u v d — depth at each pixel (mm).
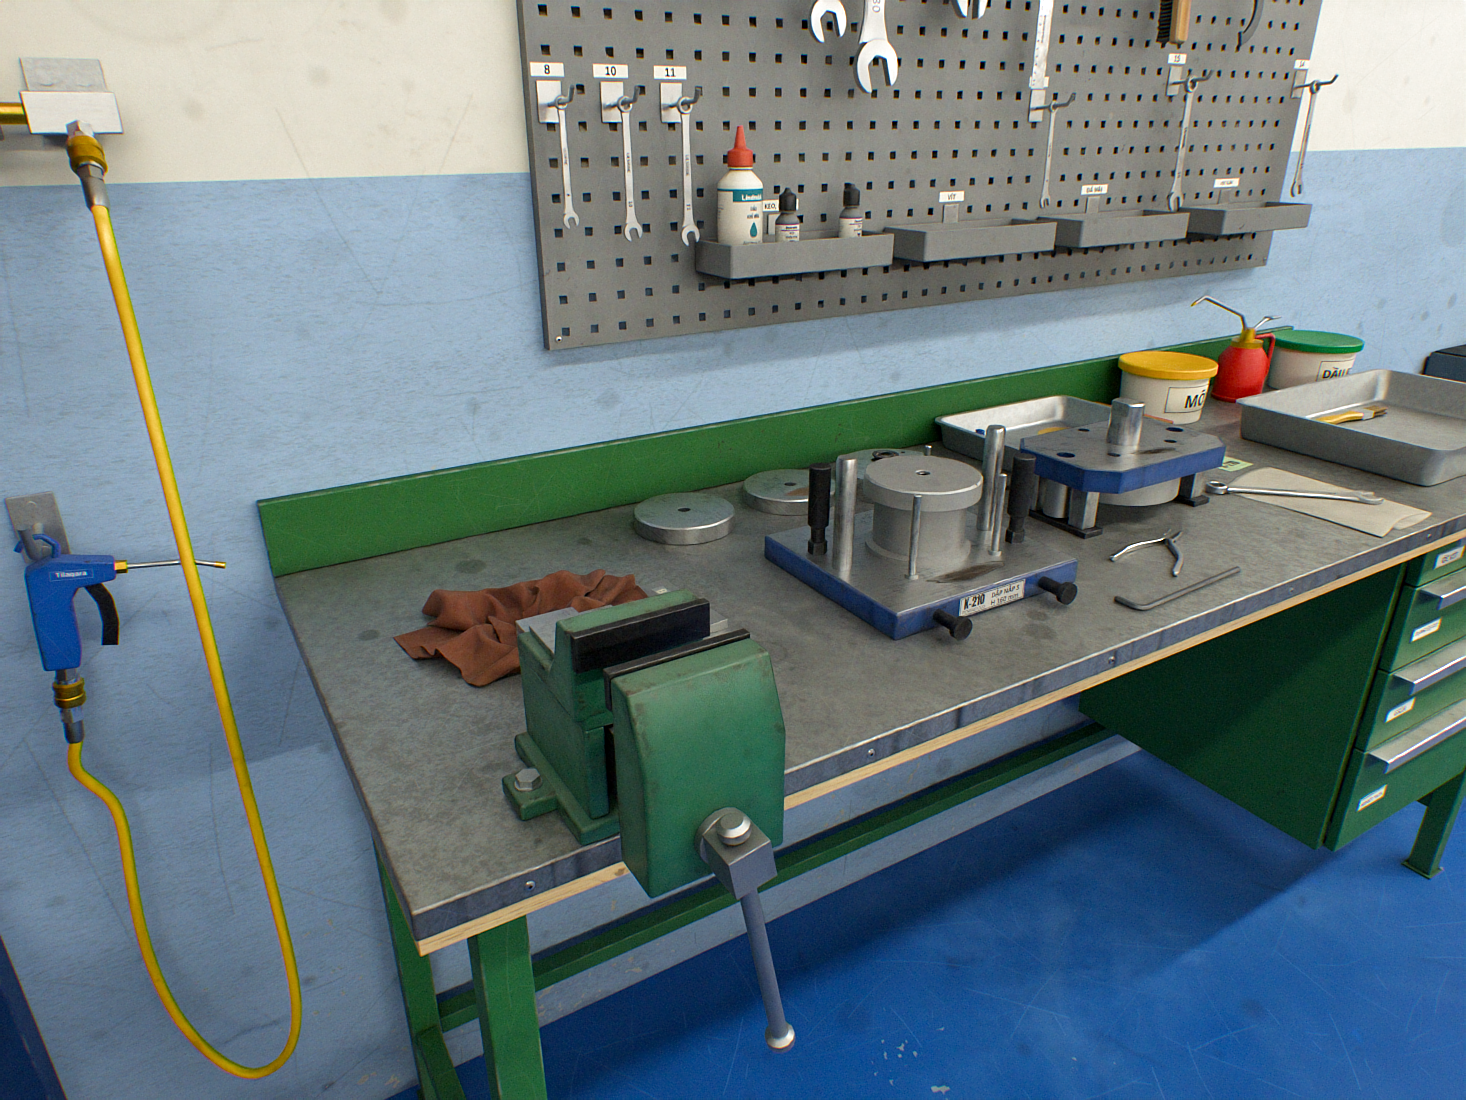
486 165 1088
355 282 1060
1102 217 1580
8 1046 1091
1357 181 1956
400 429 1140
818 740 810
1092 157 1530
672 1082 1501
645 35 1108
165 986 1156
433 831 707
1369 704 1492
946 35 1314
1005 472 1433
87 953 1164
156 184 939
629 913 1610
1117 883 1891
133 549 1038
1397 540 1198
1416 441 1555
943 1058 1538
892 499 1031
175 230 959
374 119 1015
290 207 1004
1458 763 1760
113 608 990
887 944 1752
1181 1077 1505
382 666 924
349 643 966
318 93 982
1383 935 1767
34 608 945
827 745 803
